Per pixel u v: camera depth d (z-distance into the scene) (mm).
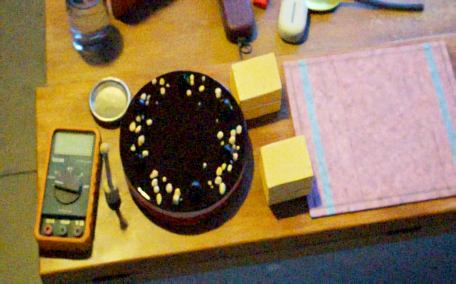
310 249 1062
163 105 1051
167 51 1175
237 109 1053
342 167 1059
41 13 2196
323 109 1097
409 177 1057
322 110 1096
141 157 998
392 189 1048
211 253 1017
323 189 1044
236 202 1035
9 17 2185
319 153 1067
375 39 1201
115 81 1093
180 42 1183
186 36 1188
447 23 1220
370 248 1168
